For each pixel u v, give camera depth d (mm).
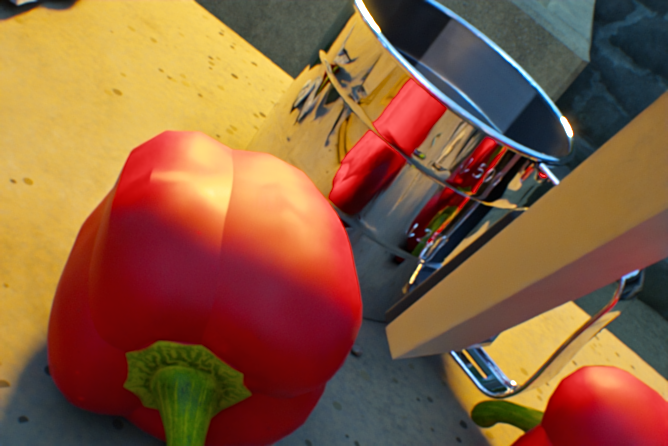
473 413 314
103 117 336
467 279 94
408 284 334
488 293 90
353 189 312
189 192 209
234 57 443
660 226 71
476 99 388
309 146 319
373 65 301
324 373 203
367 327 338
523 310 96
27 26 350
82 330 207
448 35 380
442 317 100
